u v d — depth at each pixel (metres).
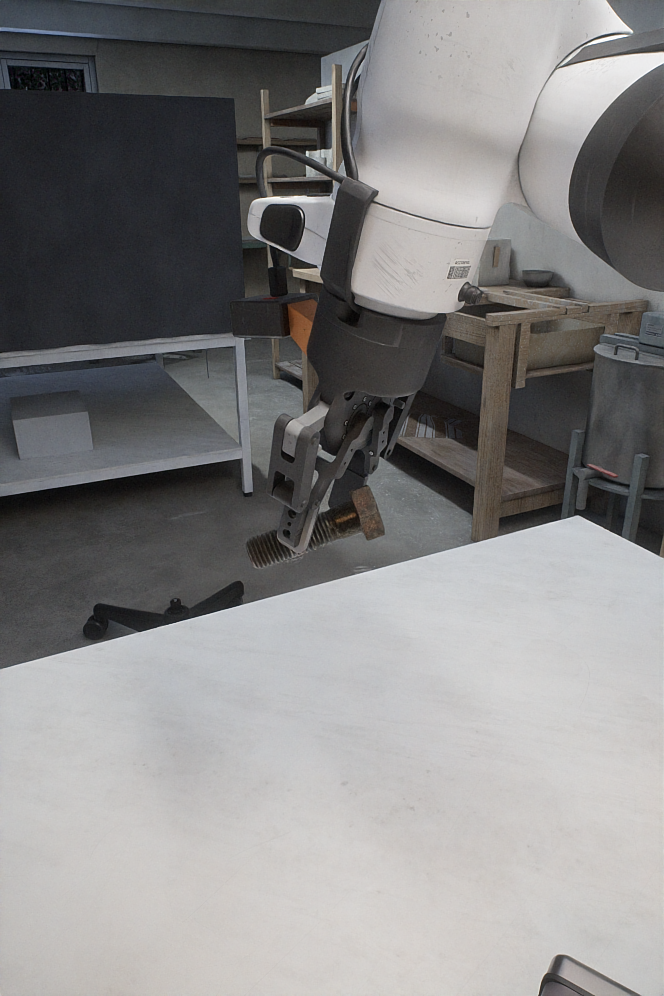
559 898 0.551
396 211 0.347
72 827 0.617
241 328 0.451
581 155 0.319
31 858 0.589
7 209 2.317
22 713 0.754
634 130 0.289
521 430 3.341
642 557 1.058
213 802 0.641
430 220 0.349
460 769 0.675
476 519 2.631
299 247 0.393
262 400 4.508
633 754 0.691
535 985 0.491
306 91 6.160
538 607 0.935
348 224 0.354
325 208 0.372
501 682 0.794
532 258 3.071
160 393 3.803
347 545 2.657
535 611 0.926
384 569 1.033
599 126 0.309
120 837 0.607
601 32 0.347
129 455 2.911
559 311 2.410
